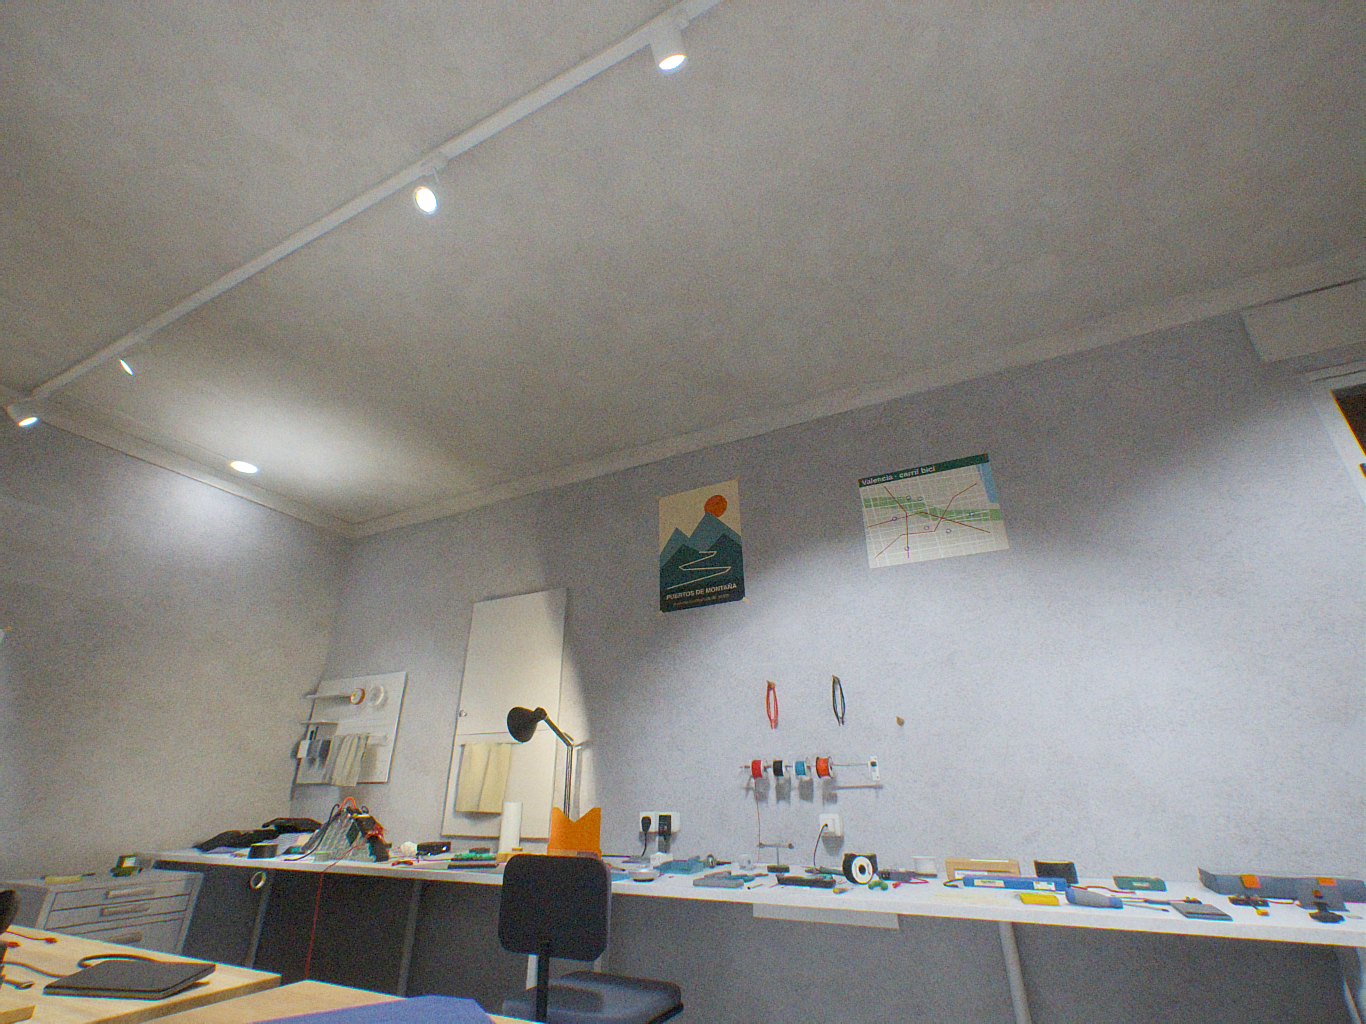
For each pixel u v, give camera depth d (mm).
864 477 2616
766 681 2415
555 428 3025
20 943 949
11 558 2646
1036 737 2001
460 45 1481
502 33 1458
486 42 1476
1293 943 1588
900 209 1900
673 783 2498
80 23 1436
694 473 3036
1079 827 1868
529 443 3152
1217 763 1781
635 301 2250
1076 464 2253
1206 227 1965
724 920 2222
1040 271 2128
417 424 2988
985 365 2529
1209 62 1522
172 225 1944
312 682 3696
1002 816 1964
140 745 2912
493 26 1445
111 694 2854
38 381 2669
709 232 1976
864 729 2246
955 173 1791
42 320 2329
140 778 2888
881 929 1999
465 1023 592
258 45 1480
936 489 2454
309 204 1877
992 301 2256
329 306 2268
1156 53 1503
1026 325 2372
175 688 3079
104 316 2311
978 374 2542
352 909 2996
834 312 2305
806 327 2378
